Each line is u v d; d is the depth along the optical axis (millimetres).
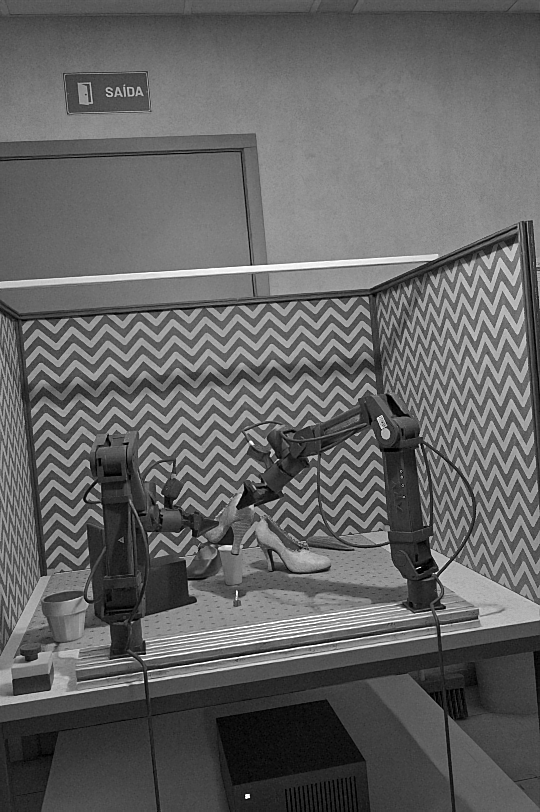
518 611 1665
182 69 2779
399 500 1614
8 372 2172
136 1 2652
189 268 2799
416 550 1600
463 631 1572
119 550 1513
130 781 2052
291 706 2081
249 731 1955
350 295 2575
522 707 2727
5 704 1407
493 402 1817
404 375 2392
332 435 1658
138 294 2769
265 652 1508
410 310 2289
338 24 2876
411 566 1589
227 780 1836
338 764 1748
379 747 2114
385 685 2527
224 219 2818
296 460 1822
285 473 1836
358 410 1669
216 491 2525
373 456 2621
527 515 1708
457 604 1622
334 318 2587
